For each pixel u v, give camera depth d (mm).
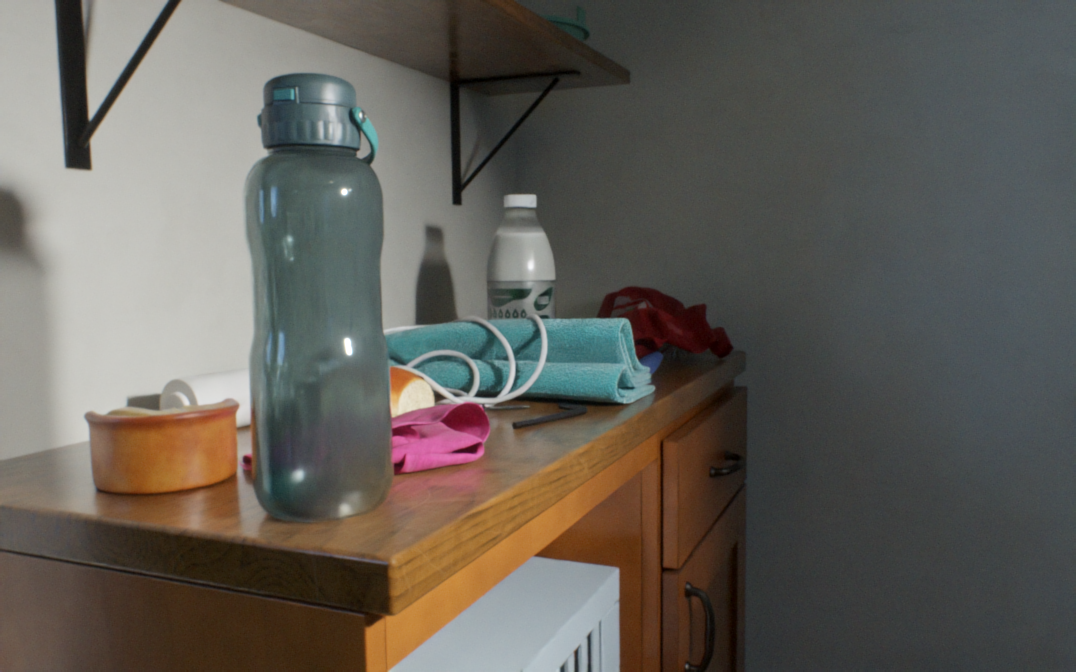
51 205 720
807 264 1369
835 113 1333
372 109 1136
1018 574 1296
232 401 635
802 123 1352
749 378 1420
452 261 1342
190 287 860
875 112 1311
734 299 1418
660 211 1451
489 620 815
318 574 470
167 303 834
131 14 788
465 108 1367
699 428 1066
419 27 997
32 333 708
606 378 868
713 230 1420
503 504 570
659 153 1442
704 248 1428
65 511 544
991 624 1317
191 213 859
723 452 1205
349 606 464
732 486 1272
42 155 712
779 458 1414
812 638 1421
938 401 1316
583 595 872
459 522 517
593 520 1015
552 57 1158
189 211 856
